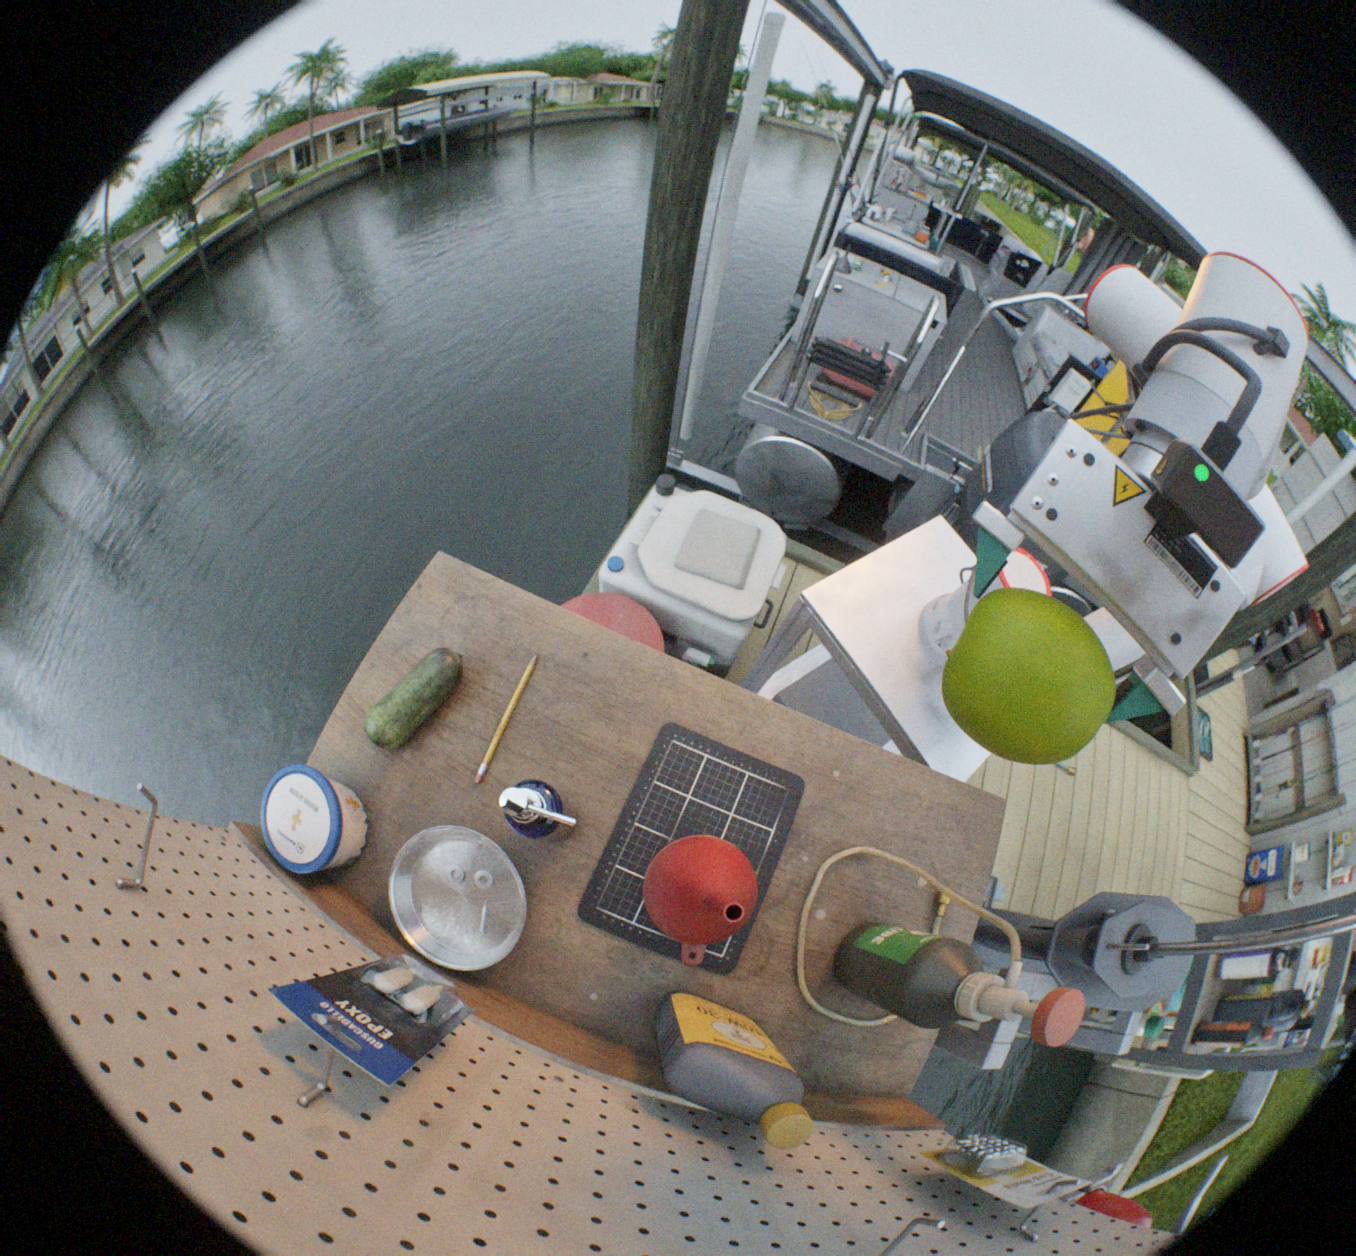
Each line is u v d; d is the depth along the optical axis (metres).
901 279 2.135
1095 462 0.162
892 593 0.814
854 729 1.231
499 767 0.472
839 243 2.187
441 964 0.339
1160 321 0.162
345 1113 0.094
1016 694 0.188
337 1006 0.139
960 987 0.265
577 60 19.475
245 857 0.261
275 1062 0.092
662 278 1.460
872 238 2.105
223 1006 0.096
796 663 1.411
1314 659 1.969
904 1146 0.228
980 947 0.570
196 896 0.155
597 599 1.137
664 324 1.663
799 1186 0.164
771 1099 0.223
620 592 1.203
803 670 1.392
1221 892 1.400
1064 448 0.170
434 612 0.530
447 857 0.411
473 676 0.507
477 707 0.494
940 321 1.935
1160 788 1.608
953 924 0.466
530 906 0.417
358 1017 0.143
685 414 2.515
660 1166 0.168
